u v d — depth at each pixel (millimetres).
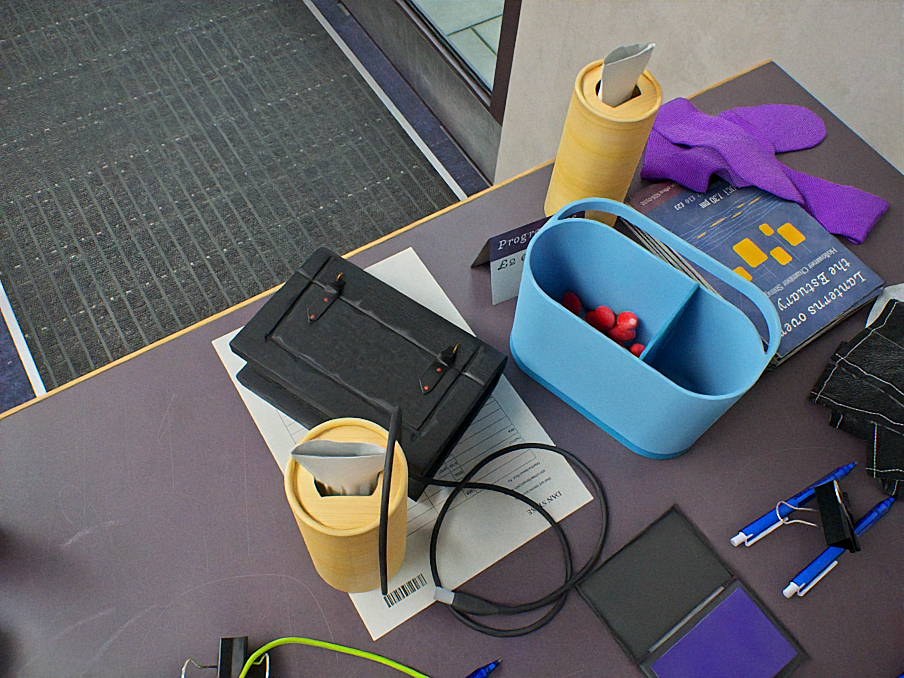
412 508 623
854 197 803
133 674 550
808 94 896
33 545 591
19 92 2033
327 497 461
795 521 622
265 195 1910
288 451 640
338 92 2103
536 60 1393
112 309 1723
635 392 588
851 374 693
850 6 832
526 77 1446
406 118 2076
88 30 2166
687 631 579
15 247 1790
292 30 2217
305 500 459
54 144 1952
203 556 594
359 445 440
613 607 592
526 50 1406
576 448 658
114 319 1710
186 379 668
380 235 1870
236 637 542
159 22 2200
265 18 2235
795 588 601
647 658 568
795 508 629
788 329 697
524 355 671
